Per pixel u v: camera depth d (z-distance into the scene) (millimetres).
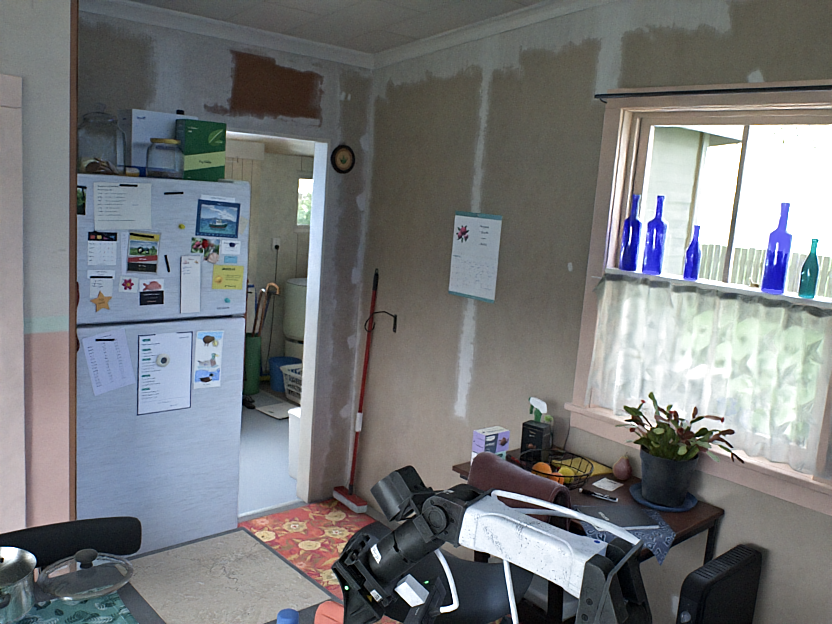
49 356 2176
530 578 1916
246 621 1487
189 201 2725
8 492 2146
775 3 2465
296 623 1156
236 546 1784
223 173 2944
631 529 2443
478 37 3426
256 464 4715
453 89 3577
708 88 2632
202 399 2897
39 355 2157
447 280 3676
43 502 2235
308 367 4130
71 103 2099
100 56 3086
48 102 2059
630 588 909
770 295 2518
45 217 2105
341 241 4059
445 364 3718
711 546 2676
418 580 1982
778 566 2556
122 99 3174
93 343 2582
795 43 2426
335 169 3936
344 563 1066
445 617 1845
